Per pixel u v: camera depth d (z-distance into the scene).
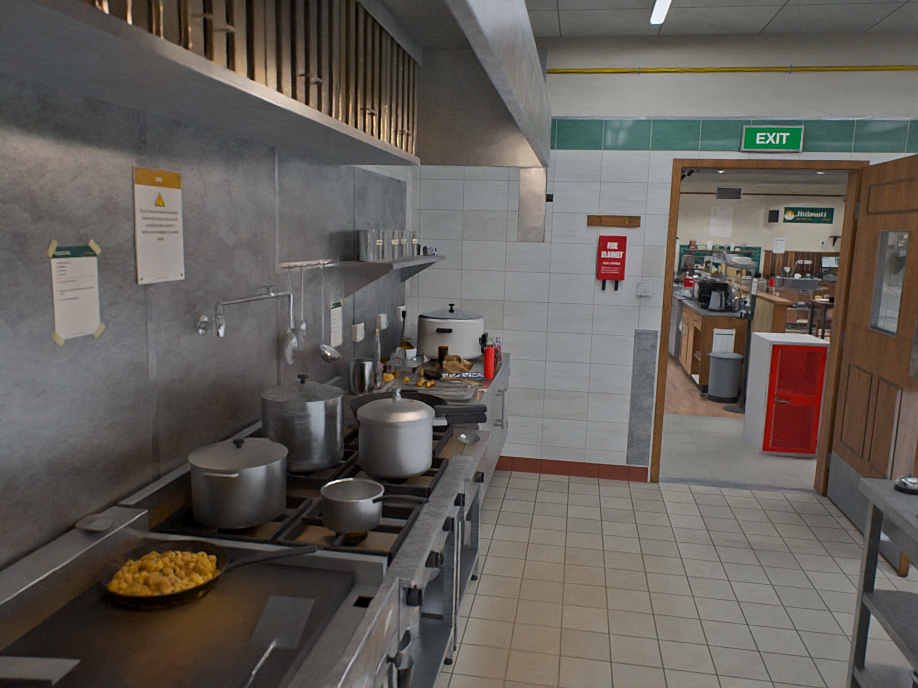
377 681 1.513
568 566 3.549
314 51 1.939
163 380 1.996
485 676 2.654
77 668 1.274
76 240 1.623
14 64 1.321
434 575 2.944
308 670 1.335
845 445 4.305
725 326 7.408
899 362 3.656
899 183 3.767
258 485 1.906
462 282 4.812
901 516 2.133
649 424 4.743
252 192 2.472
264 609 1.430
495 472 4.903
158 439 1.985
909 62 4.172
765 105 4.337
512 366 4.841
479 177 4.688
